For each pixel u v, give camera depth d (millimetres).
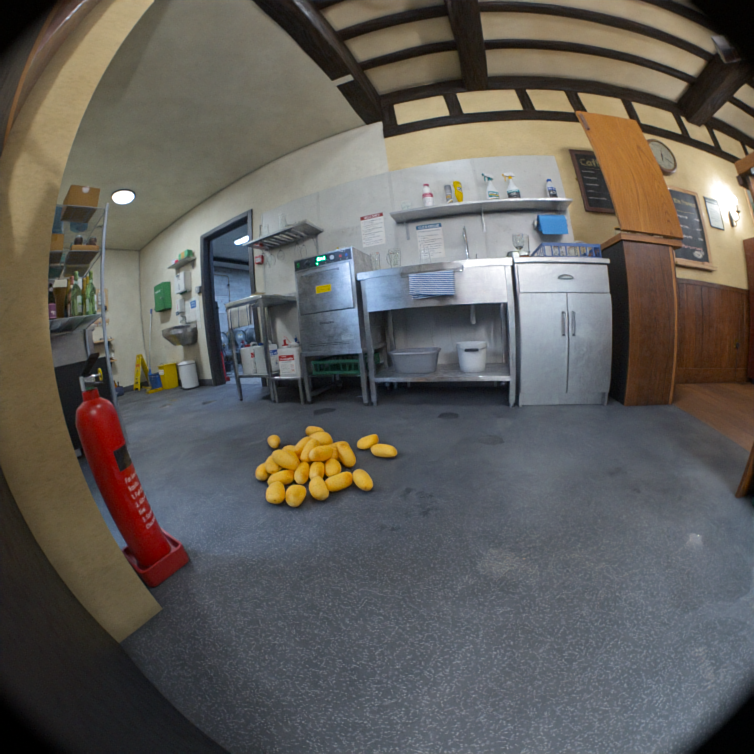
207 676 236
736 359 1050
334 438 1378
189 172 2074
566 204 1451
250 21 547
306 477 949
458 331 2110
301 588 492
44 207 178
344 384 2580
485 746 117
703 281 1130
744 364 1005
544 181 1559
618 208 992
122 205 2105
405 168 1931
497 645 304
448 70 1383
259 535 672
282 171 2333
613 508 554
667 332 1050
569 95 1155
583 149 1326
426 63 1318
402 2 638
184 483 940
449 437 1258
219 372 3337
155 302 3373
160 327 3639
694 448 634
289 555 599
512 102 1410
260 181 2450
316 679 273
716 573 173
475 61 1104
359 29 909
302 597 466
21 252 164
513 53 1001
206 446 1334
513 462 947
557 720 118
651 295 1056
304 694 240
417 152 1859
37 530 178
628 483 630
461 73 1386
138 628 285
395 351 2063
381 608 435
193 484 937
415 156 1875
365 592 481
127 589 305
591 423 1140
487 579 468
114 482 408
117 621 250
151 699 111
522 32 728
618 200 981
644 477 623
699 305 1208
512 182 1562
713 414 802
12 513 121
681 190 990
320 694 243
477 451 1083
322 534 683
